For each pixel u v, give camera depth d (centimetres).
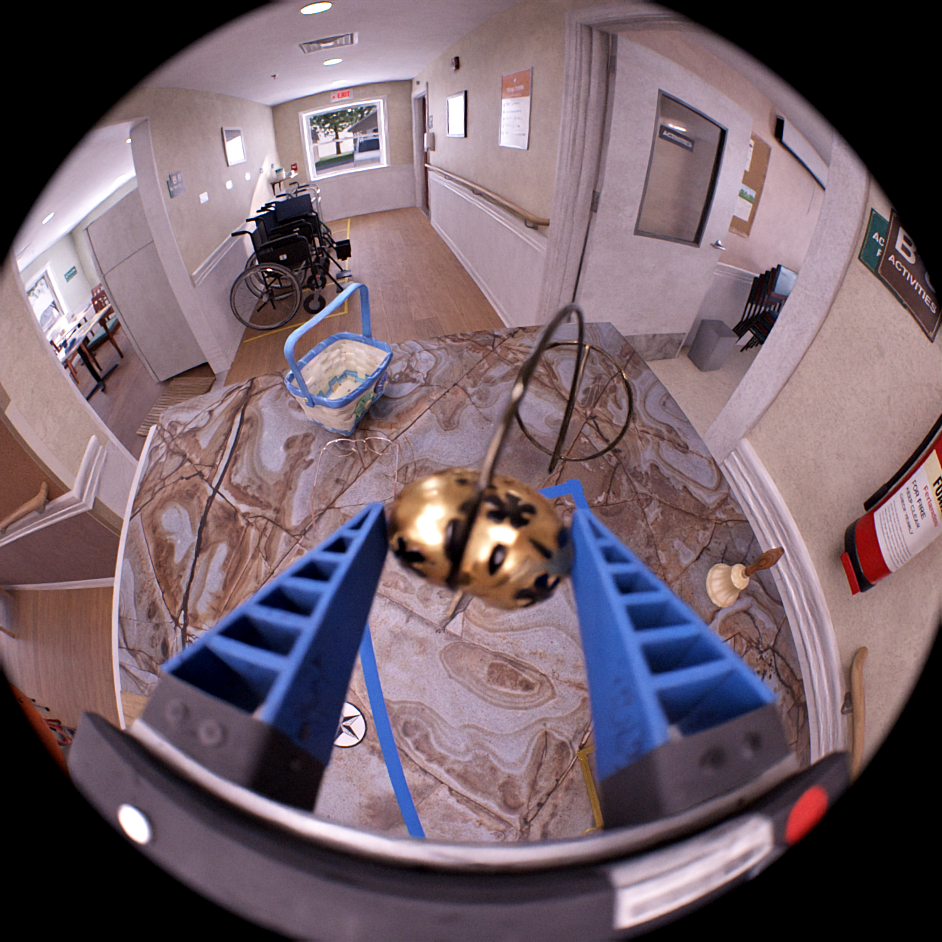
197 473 57.6
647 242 132.2
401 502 8.9
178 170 96.3
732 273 173.7
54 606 91.1
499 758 33.3
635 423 65.1
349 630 6.7
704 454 61.0
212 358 198.5
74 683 67.1
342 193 398.7
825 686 34.7
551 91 79.6
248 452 60.6
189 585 44.5
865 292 21.8
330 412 54.0
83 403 66.2
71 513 64.2
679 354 223.7
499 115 127.6
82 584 105.1
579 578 8.2
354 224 402.1
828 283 30.5
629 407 15.2
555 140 99.5
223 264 195.1
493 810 28.4
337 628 6.1
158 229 105.8
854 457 36.2
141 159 58.6
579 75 59.4
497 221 191.3
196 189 127.5
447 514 8.3
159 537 48.9
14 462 34.2
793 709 28.2
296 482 56.8
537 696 38.3
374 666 40.6
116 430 182.7
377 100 274.0
